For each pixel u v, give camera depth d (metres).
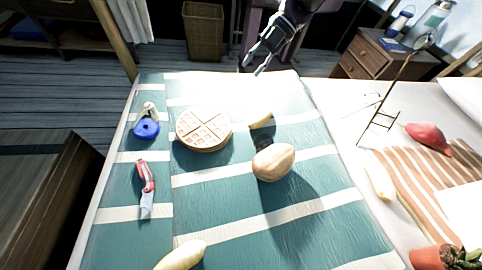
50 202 0.543
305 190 0.492
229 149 0.540
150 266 0.354
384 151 0.620
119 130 0.538
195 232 0.397
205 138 0.508
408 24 1.459
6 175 0.516
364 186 0.530
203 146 0.489
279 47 0.397
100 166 0.790
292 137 0.600
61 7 1.175
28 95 1.235
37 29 1.376
